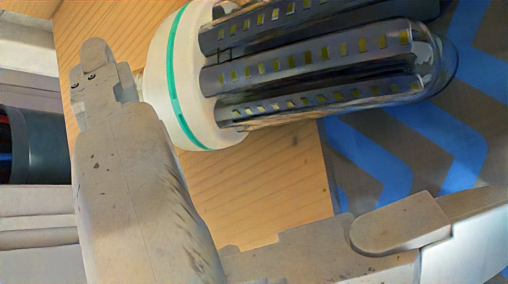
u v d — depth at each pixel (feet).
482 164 0.547
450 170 0.578
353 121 0.677
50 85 6.279
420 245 0.408
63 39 1.337
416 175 0.612
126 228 0.412
